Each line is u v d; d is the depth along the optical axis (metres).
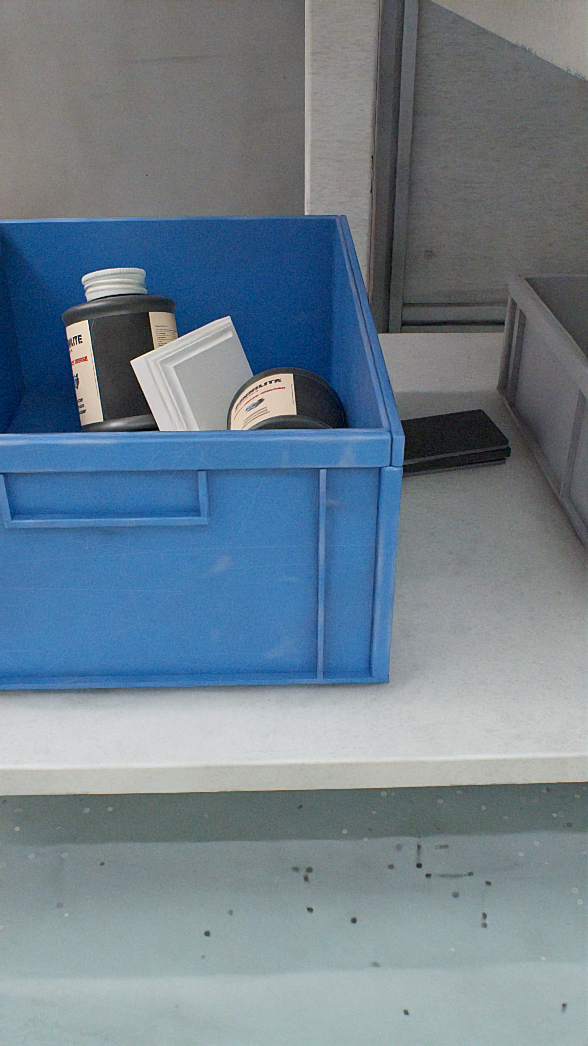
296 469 0.480
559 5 0.415
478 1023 0.577
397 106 1.045
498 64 1.030
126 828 0.702
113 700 0.554
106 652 0.541
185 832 0.699
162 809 0.717
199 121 1.102
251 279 0.819
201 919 0.638
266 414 0.638
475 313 1.167
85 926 0.633
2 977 0.601
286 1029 0.574
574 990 0.594
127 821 0.707
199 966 0.609
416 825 0.704
